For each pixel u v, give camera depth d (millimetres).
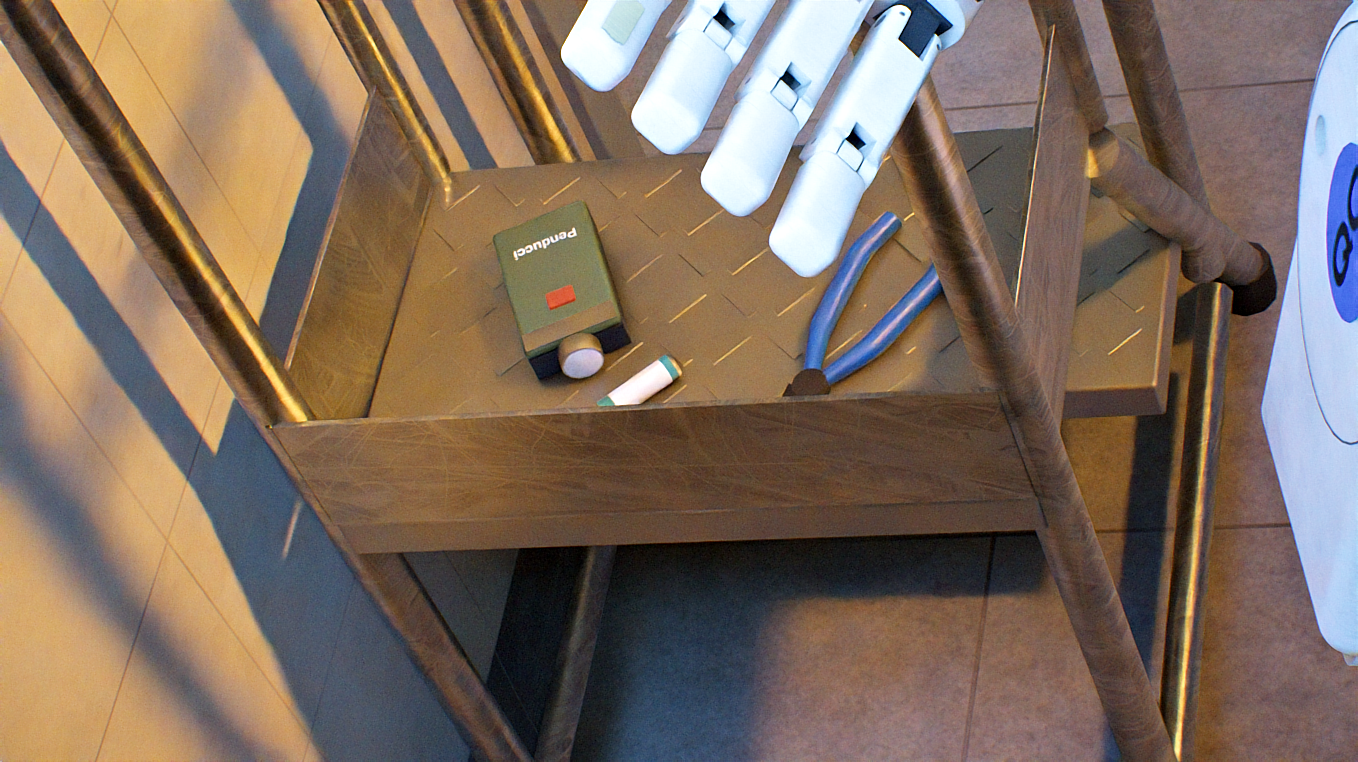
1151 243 2024
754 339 1773
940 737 2101
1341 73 539
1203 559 1998
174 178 1757
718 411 1633
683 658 2205
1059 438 1628
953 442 1620
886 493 1665
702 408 1634
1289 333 573
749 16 702
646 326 1804
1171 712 1928
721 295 1801
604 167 1895
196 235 1625
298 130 1902
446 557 2066
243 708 1795
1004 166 1799
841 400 1608
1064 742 2070
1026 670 2114
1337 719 2021
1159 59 1945
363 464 1726
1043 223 1678
